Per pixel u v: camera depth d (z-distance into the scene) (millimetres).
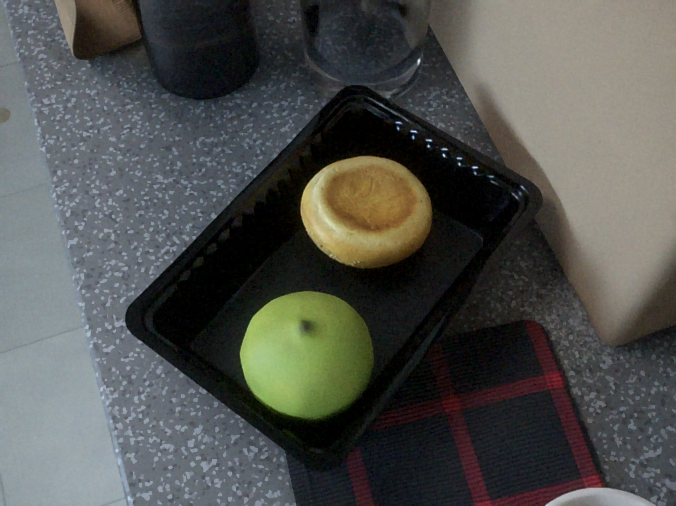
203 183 562
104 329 515
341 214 500
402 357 460
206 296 506
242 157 571
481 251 529
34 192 1637
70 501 1371
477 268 484
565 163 481
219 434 485
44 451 1408
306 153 526
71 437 1418
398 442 478
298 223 543
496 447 476
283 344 427
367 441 478
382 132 542
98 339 512
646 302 453
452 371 497
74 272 533
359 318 448
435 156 530
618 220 444
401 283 524
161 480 473
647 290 442
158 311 476
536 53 473
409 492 465
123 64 608
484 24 528
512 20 489
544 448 476
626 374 499
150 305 473
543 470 470
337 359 426
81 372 1470
